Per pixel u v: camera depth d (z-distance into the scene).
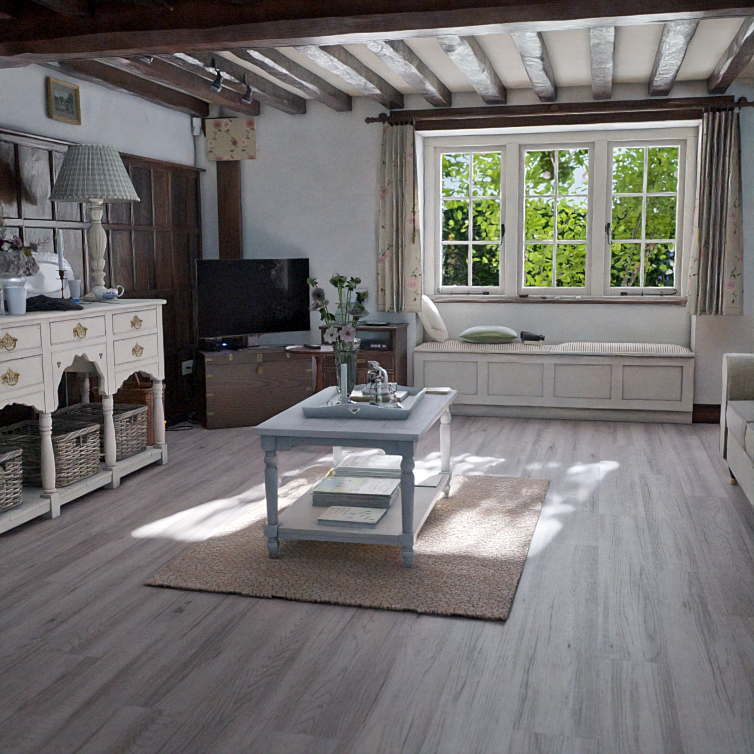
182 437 5.468
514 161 6.166
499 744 2.041
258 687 2.316
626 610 2.795
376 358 5.873
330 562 3.210
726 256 5.495
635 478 4.413
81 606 2.856
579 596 2.911
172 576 3.078
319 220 6.237
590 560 3.249
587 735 2.076
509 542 3.418
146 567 3.207
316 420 3.298
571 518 3.760
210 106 6.264
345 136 6.113
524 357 5.949
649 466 4.656
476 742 2.050
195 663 2.454
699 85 5.545
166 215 5.900
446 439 3.979
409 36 3.473
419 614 2.775
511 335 5.965
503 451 5.027
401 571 3.115
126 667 2.432
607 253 6.145
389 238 6.025
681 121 5.613
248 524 3.668
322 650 2.529
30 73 4.499
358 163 6.117
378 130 6.054
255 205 6.332
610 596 2.909
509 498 4.020
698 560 3.241
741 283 5.529
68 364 3.885
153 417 4.929
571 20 3.237
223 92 5.636
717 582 3.026
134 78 5.267
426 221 6.366
